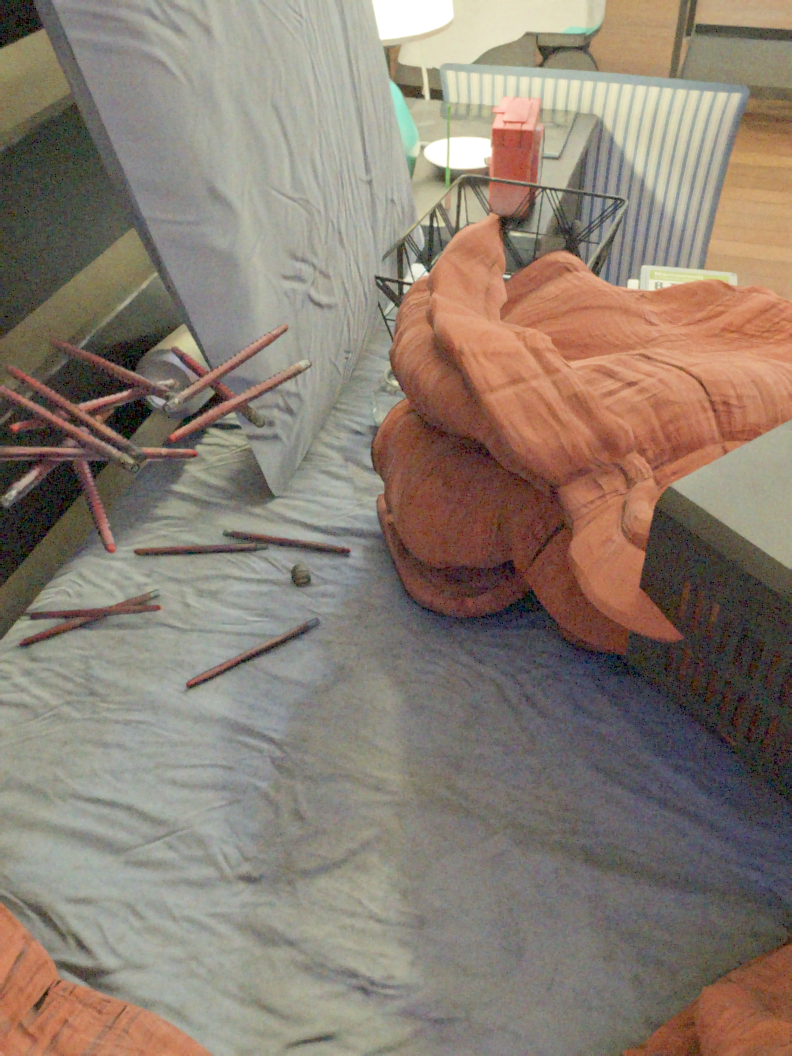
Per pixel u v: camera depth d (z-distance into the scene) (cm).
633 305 73.2
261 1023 51.4
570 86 149.8
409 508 68.0
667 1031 48.4
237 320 75.0
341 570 76.9
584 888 56.7
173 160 67.4
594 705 66.6
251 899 56.5
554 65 304.5
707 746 64.0
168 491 84.6
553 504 60.9
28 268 73.8
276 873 57.7
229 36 67.8
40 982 45.9
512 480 66.0
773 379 63.7
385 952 54.1
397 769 63.0
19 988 44.8
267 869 57.9
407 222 102.8
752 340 73.6
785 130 298.6
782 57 317.3
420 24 111.8
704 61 315.4
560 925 55.1
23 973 45.4
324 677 68.8
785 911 55.5
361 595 74.8
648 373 60.2
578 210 157.6
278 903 56.3
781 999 44.6
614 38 373.3
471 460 67.8
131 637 71.9
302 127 76.0
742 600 43.8
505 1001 52.0
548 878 57.2
